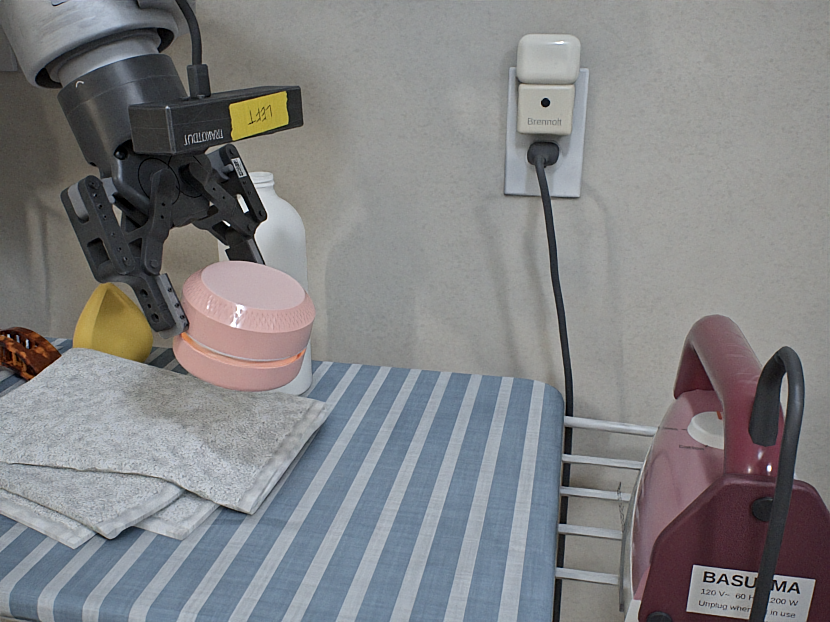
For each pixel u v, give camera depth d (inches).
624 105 27.37
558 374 31.23
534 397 28.22
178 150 16.52
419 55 28.24
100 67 18.23
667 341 29.86
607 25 26.63
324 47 28.84
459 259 30.49
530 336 30.94
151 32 19.20
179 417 23.99
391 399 28.07
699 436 19.96
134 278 18.48
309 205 31.02
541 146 27.06
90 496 21.03
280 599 18.27
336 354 32.99
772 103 26.37
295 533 20.65
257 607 18.01
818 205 27.14
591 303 29.99
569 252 29.50
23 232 34.18
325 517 21.33
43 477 21.95
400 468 23.70
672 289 29.17
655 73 26.82
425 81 28.50
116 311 29.26
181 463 21.75
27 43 18.01
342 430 25.92
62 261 34.26
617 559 33.49
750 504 15.54
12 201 33.78
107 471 21.95
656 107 27.17
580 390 31.26
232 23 29.24
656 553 16.37
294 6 28.57
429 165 29.50
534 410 27.26
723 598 16.35
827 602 15.91
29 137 32.58
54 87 20.21
